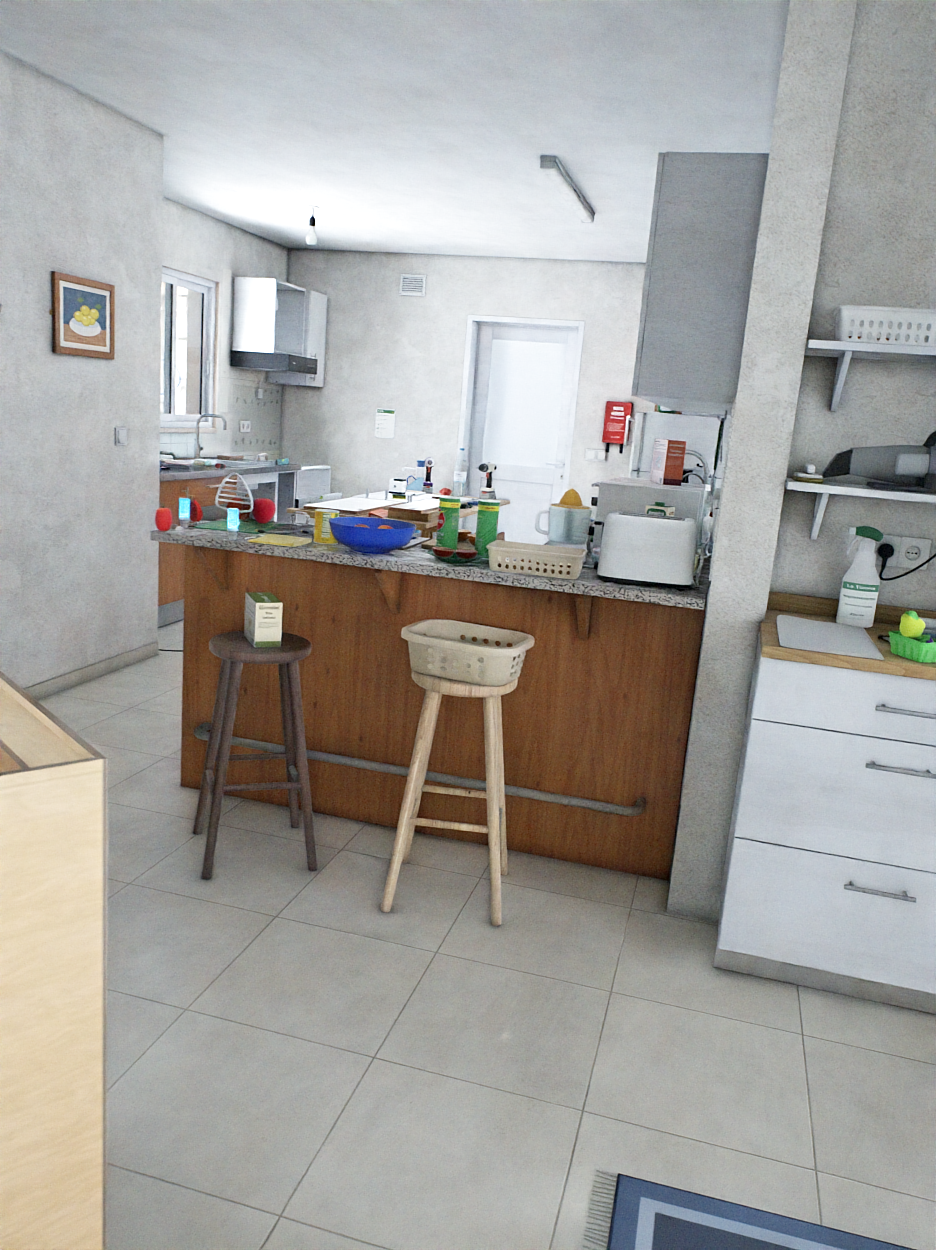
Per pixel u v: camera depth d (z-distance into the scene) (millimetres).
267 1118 1895
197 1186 1719
